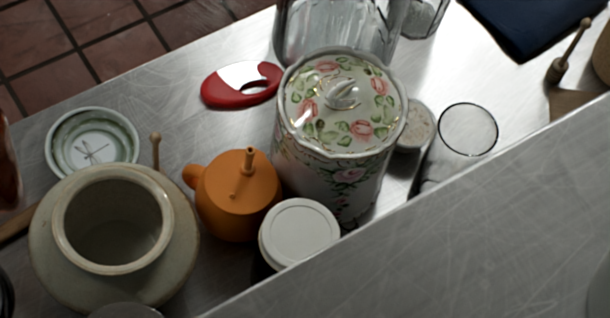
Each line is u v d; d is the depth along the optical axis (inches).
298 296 21.00
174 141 45.31
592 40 50.09
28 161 44.15
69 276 38.68
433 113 45.79
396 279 21.39
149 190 39.92
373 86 40.33
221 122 45.96
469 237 21.98
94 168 39.79
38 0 89.75
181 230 40.07
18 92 85.68
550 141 23.22
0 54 87.05
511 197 22.51
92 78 87.01
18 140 44.52
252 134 45.87
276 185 41.52
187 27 90.20
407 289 21.32
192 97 46.35
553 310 21.47
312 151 39.39
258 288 20.98
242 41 47.91
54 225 38.56
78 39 88.49
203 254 43.18
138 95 46.10
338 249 21.54
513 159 22.92
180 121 45.76
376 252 21.60
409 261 21.59
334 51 41.44
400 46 48.74
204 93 46.09
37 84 86.19
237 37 47.98
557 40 49.86
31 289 41.74
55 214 38.76
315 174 40.72
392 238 21.78
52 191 40.57
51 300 41.63
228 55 47.51
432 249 21.77
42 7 89.49
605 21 50.67
